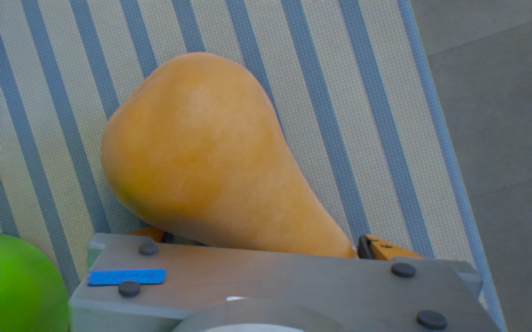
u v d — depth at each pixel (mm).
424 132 201
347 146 206
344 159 207
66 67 222
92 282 134
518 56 949
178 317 120
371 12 201
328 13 203
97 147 223
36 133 227
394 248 174
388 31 200
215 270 139
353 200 208
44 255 223
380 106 203
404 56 200
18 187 230
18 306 170
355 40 203
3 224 233
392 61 201
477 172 976
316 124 208
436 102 202
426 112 201
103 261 147
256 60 209
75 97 223
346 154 207
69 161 226
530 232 970
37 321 181
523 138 959
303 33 206
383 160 205
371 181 206
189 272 138
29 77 225
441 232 203
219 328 97
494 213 977
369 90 203
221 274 136
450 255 203
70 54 222
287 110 209
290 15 206
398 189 205
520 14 943
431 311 113
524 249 974
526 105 953
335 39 204
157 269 141
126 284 130
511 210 972
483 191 977
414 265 137
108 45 219
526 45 945
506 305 987
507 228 976
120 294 128
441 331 108
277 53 208
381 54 201
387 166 204
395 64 201
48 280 207
